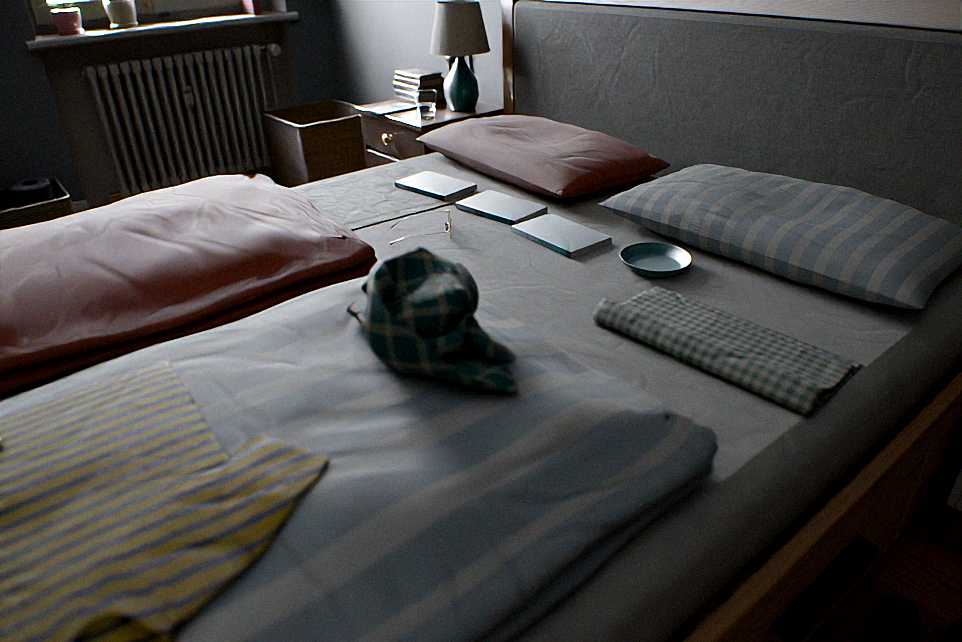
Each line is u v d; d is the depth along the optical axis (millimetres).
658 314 1215
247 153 3371
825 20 1548
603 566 741
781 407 978
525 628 677
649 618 748
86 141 2986
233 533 637
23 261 1205
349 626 584
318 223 1471
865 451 1084
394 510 664
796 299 1263
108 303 1165
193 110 3227
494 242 1545
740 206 1388
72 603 559
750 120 1699
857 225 1297
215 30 3153
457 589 627
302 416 785
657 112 1915
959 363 1385
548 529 691
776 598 878
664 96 1878
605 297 1294
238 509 658
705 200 1429
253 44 3206
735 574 887
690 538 785
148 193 1567
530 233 1545
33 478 685
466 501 684
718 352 1049
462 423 782
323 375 858
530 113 2331
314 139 3006
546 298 1299
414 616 600
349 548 635
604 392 868
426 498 679
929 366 1153
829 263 1224
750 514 845
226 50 3123
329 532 643
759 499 856
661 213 1476
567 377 896
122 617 553
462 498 686
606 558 726
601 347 1139
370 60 3194
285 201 1563
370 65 3209
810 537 903
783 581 867
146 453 720
